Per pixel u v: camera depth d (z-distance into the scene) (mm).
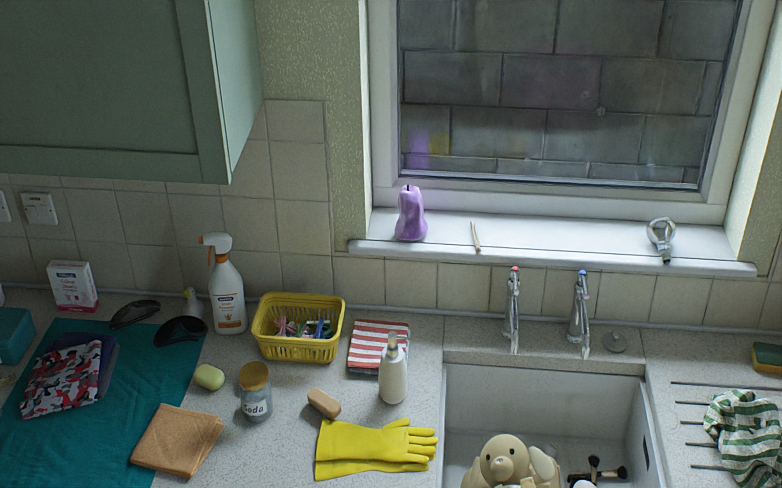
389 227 2118
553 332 2116
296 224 2071
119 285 2238
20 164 1670
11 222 2159
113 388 1978
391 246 2057
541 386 2097
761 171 1873
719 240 2066
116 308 2199
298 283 2172
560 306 2127
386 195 2169
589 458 2087
